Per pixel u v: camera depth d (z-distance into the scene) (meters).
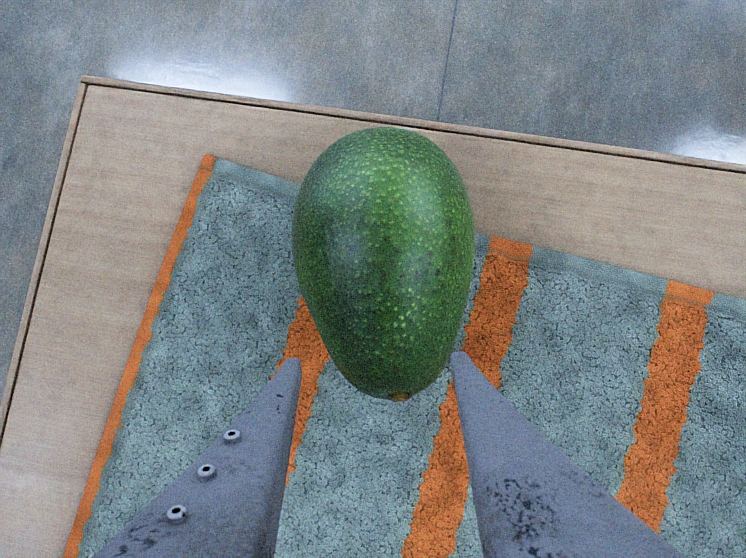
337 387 0.268
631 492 0.254
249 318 0.274
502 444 0.139
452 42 1.250
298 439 0.265
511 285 0.269
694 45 1.219
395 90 1.242
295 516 0.261
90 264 0.287
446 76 1.240
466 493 0.258
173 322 0.276
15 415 0.279
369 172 0.211
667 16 1.231
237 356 0.272
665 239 0.272
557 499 0.123
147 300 0.283
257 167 0.289
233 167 0.285
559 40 1.237
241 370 0.271
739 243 0.270
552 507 0.121
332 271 0.212
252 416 0.153
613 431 0.258
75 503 0.271
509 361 0.265
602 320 0.265
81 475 0.273
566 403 0.261
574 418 0.260
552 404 0.261
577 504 0.122
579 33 1.237
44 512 0.271
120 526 0.265
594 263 0.269
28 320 0.285
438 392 0.265
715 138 1.190
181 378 0.272
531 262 0.270
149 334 0.276
